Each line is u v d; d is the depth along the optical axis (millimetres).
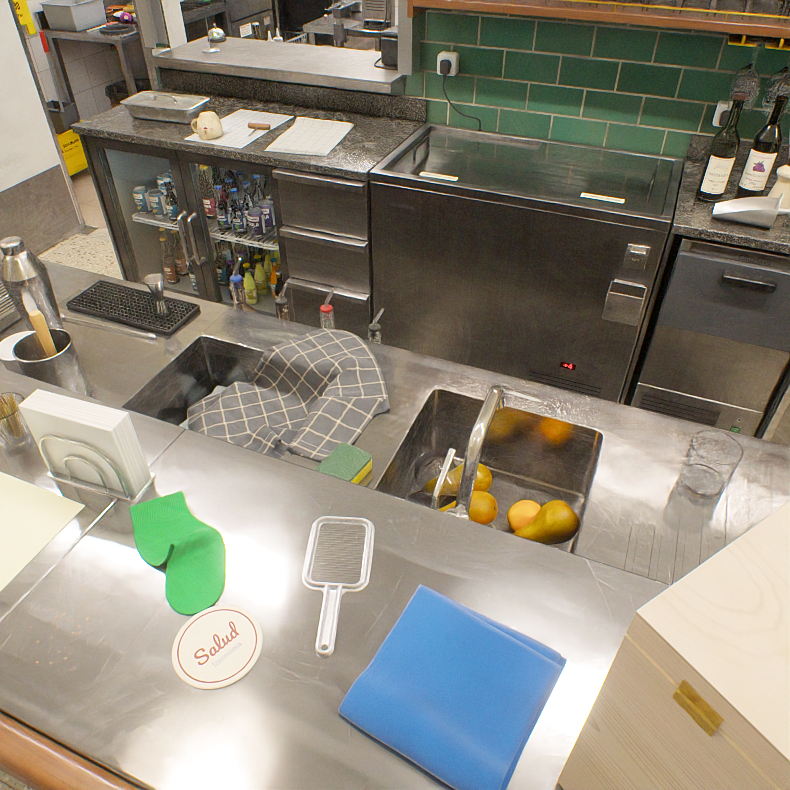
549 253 2071
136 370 1341
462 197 2072
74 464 885
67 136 4123
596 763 537
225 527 848
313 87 2620
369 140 2369
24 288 1288
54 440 863
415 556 813
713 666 393
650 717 449
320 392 1365
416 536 837
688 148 2218
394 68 2501
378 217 2240
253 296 2893
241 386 1438
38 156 3405
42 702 674
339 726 656
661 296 2194
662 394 2232
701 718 401
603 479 1109
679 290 1961
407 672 687
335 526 849
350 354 1373
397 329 2511
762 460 1142
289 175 2228
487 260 2174
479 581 785
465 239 2159
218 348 1445
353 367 1319
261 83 2700
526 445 1298
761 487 1094
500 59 2300
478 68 2348
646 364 2187
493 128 2459
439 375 1326
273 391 1427
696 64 2076
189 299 1549
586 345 2222
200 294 2858
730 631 411
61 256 3559
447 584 782
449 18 2284
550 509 1149
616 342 2170
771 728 365
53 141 3466
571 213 1963
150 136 2414
